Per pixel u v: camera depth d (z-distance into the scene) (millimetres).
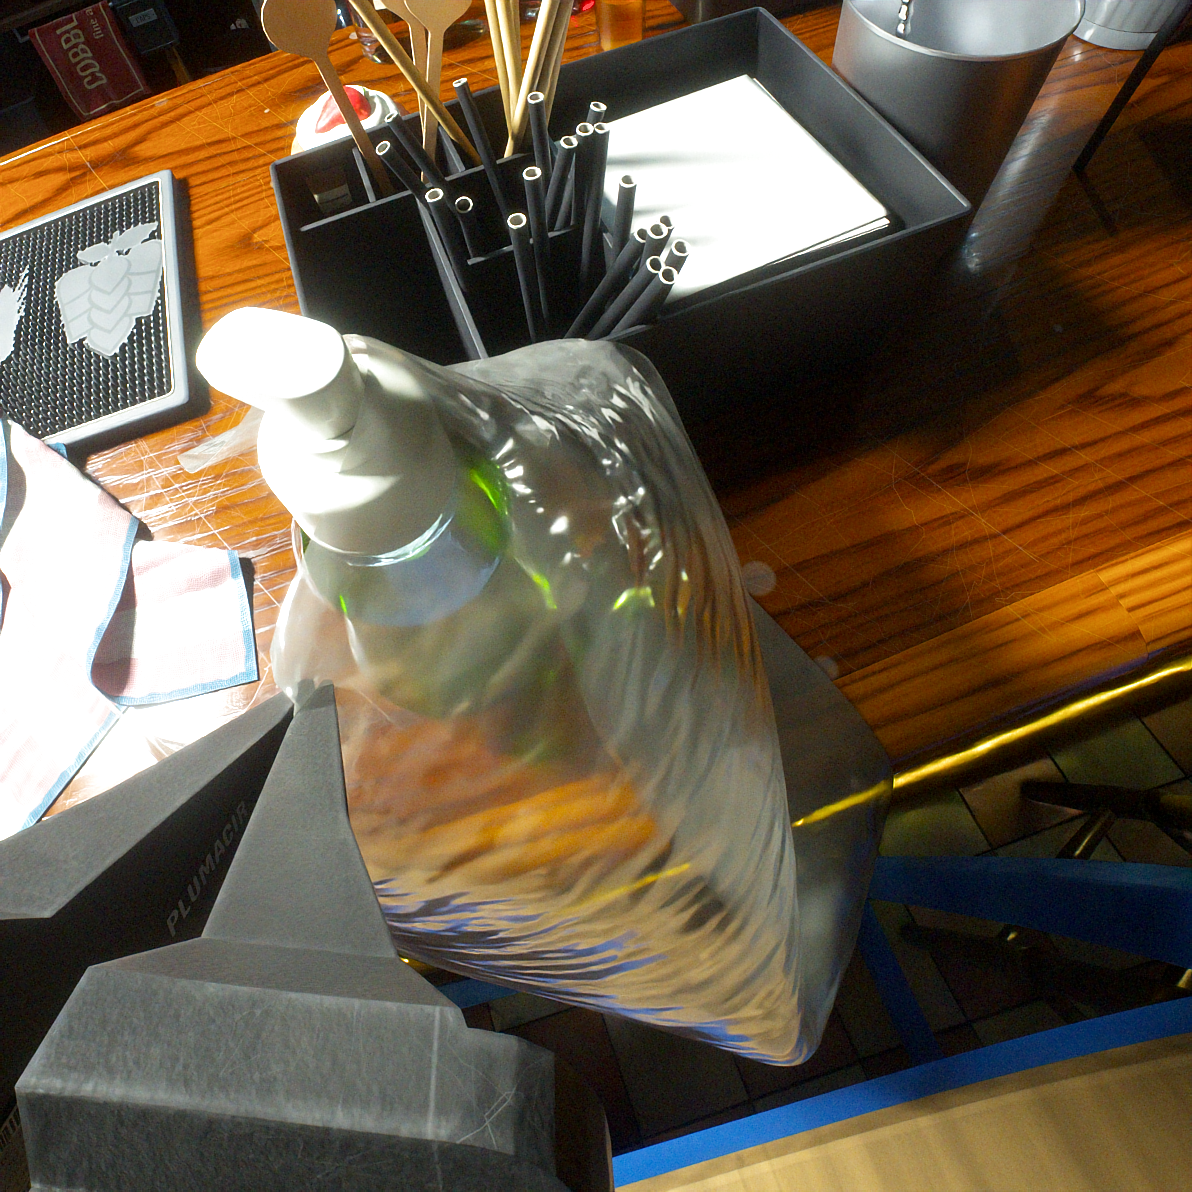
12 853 68
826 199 311
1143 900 376
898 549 303
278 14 309
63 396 426
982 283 366
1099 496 297
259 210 498
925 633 283
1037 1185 204
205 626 341
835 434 338
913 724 267
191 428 408
